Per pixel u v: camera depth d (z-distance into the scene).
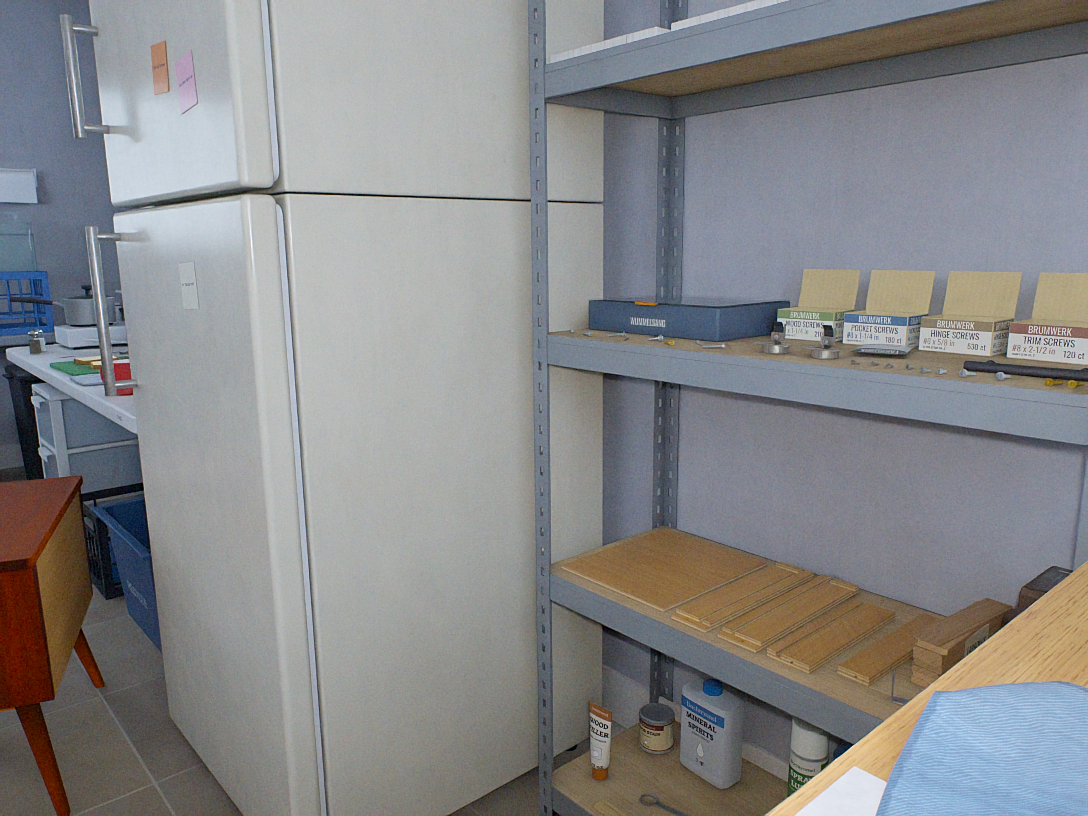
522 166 1.454
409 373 1.361
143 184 1.477
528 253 1.491
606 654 1.933
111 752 1.829
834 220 1.347
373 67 1.241
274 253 1.182
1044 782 0.376
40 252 4.214
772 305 1.338
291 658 1.292
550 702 1.523
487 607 1.548
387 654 1.412
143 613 2.337
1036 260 1.130
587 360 1.322
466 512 1.482
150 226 1.480
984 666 0.482
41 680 1.558
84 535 2.019
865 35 1.093
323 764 1.374
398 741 1.454
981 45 1.127
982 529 1.235
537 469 1.456
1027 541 1.189
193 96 1.226
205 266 1.292
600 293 1.627
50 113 4.158
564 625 1.695
